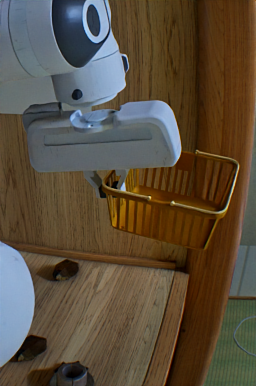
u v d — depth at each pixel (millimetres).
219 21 648
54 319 713
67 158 604
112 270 832
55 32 424
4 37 448
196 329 797
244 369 1276
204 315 782
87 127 561
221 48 658
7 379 583
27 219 918
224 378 1264
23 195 906
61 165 611
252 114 667
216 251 743
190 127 735
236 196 704
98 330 671
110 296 755
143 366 573
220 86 674
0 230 953
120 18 738
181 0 687
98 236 862
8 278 255
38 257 906
